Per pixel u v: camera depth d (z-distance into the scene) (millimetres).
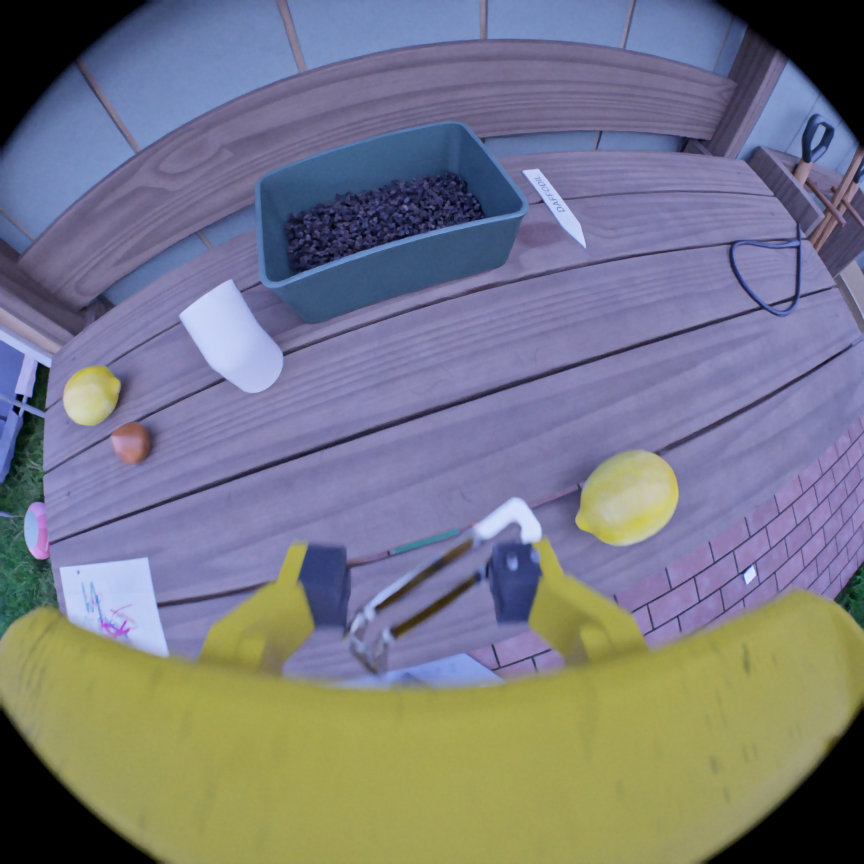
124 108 185
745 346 286
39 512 1045
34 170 165
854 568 875
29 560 1051
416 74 266
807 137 295
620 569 247
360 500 272
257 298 325
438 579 255
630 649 60
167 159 251
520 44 241
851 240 546
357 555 262
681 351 288
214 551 267
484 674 962
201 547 268
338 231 316
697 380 280
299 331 312
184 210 323
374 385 294
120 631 248
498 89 301
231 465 285
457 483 272
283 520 271
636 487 206
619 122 360
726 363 283
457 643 242
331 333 311
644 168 355
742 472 257
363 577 258
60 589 259
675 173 353
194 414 299
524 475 270
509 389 288
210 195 323
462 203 323
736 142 342
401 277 284
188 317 225
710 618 947
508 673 969
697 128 359
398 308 311
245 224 427
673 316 297
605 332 296
